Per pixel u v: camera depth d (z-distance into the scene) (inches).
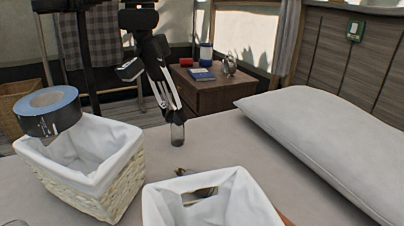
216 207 11.18
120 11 11.72
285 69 33.80
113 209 11.70
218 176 10.42
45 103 14.32
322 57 29.73
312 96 22.58
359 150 13.54
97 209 10.97
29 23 49.11
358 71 24.30
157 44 15.58
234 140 22.46
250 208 9.37
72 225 11.21
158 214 8.23
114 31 57.06
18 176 14.02
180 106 18.32
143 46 15.04
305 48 32.52
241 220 9.64
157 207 8.88
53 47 56.86
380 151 13.06
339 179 13.55
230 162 19.07
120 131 14.34
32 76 56.22
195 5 73.98
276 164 18.92
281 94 23.89
